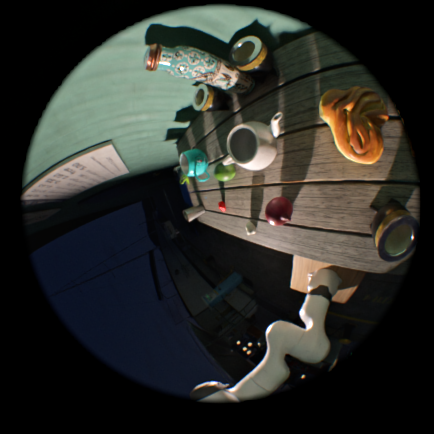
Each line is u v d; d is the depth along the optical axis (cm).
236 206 44.2
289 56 7.5
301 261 41.3
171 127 44.6
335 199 16.2
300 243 26.6
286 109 16.8
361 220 11.6
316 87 9.1
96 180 50.3
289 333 15.6
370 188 8.9
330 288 22.7
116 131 27.2
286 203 23.2
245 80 15.9
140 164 80.8
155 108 26.4
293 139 19.3
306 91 11.2
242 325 340.7
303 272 41.3
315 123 13.9
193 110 36.8
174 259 581.6
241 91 19.4
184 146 60.2
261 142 19.0
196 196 71.5
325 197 18.1
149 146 55.8
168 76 15.0
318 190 19.1
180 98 27.2
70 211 70.7
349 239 14.4
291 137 19.4
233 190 42.1
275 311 184.4
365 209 10.5
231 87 17.4
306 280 40.3
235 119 28.3
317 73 7.0
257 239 41.3
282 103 16.6
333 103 7.3
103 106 12.9
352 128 6.8
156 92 19.4
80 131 13.2
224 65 11.2
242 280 250.7
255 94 19.7
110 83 7.8
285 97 15.3
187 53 6.8
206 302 187.1
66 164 15.6
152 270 749.3
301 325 64.8
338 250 17.1
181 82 19.5
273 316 201.3
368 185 9.2
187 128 54.0
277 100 17.0
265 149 19.9
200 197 67.2
